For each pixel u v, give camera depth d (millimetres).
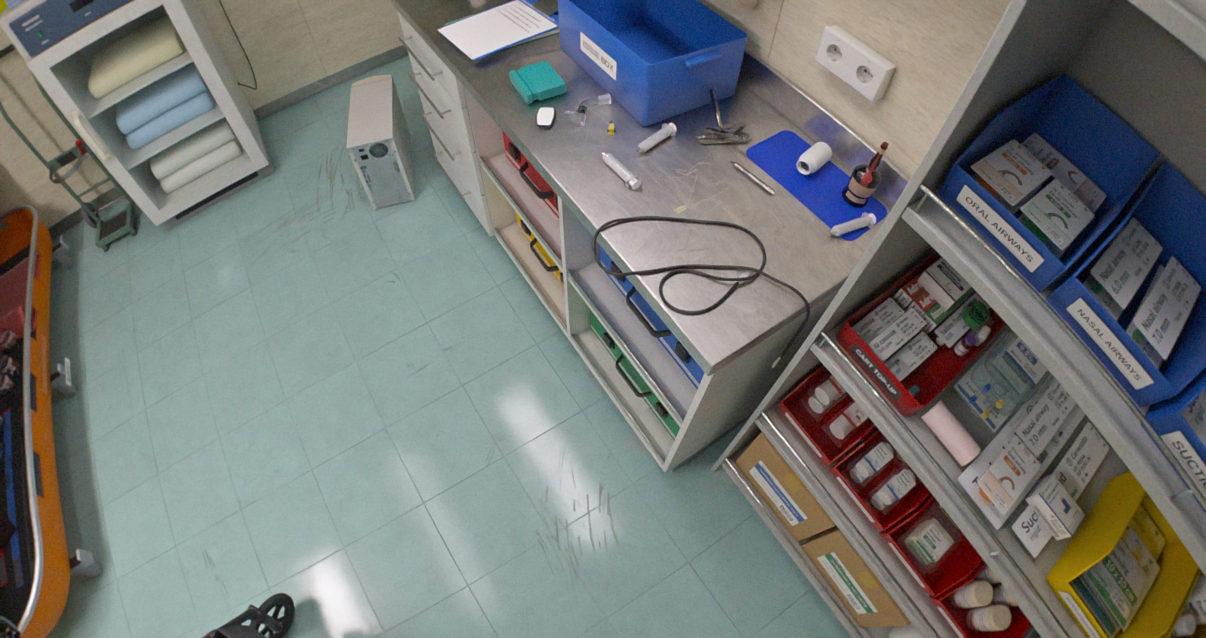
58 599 1178
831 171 1139
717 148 1167
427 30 1427
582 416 1781
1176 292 500
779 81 1185
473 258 2099
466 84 1313
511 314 1973
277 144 2472
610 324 1413
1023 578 671
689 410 1173
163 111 1849
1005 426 818
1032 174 577
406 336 1923
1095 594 641
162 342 1895
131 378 1809
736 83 1235
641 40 1385
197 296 2008
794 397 1275
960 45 775
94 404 1744
